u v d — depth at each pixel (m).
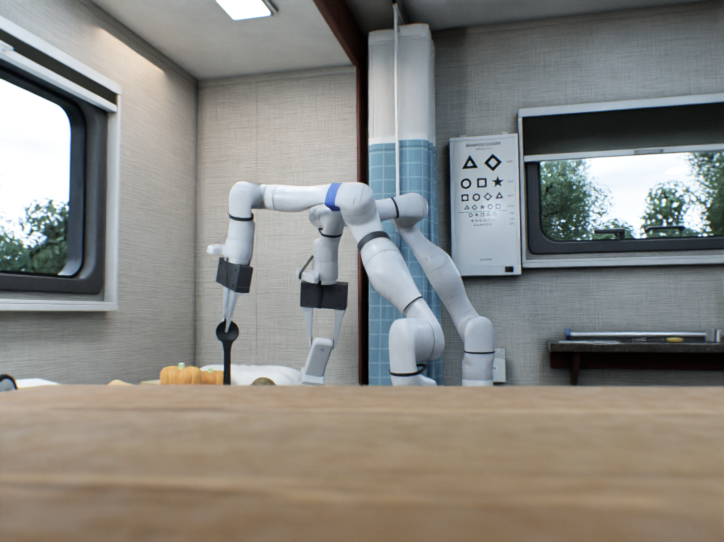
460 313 1.952
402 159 2.241
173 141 2.442
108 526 0.217
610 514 0.226
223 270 1.739
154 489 0.262
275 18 2.101
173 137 2.443
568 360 2.327
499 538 0.203
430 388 0.605
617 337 2.267
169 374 1.769
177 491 0.259
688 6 2.328
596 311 2.335
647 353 2.269
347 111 2.495
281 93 2.562
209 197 2.605
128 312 2.127
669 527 0.212
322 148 2.508
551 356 2.342
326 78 2.523
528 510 0.231
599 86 2.383
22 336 1.661
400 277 1.423
